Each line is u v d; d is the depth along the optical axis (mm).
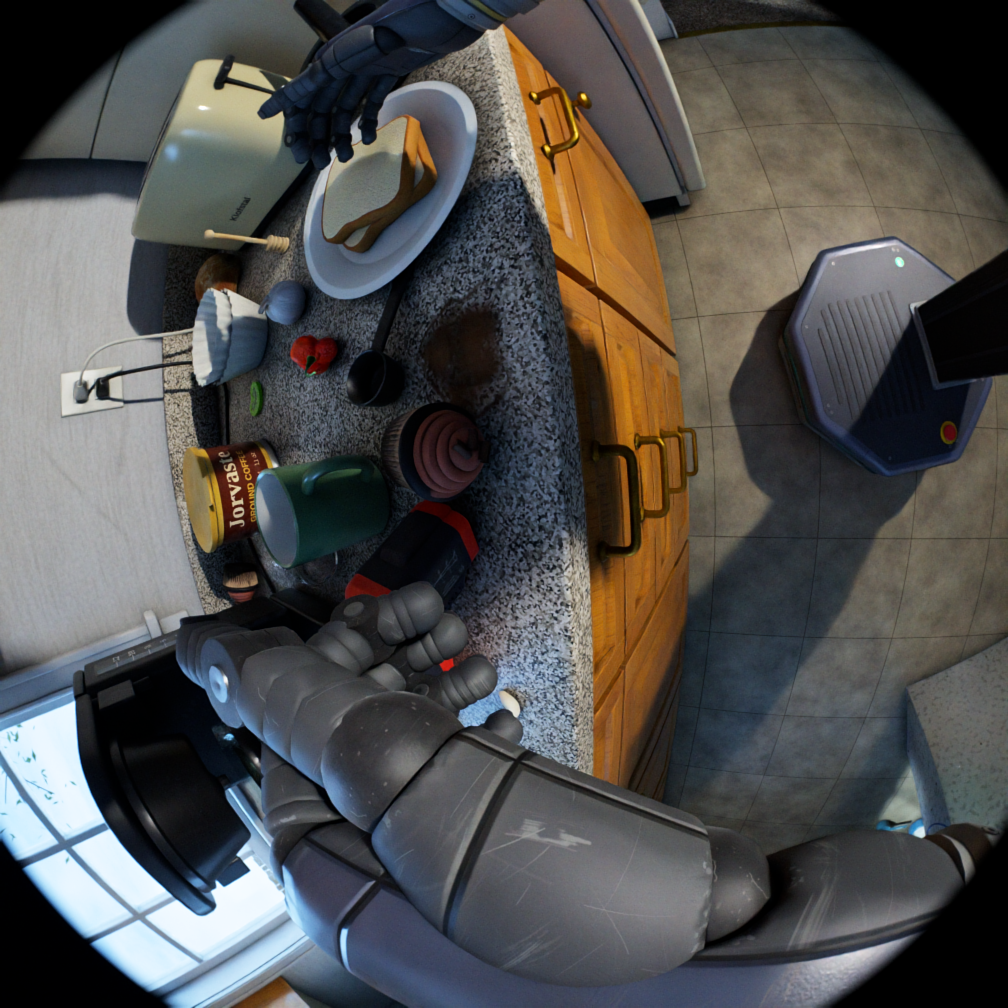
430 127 230
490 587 299
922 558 662
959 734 413
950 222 374
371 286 279
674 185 713
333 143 204
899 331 464
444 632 113
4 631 236
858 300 500
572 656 272
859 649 801
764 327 815
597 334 379
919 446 491
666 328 766
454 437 228
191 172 229
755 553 960
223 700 52
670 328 819
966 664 551
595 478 364
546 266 236
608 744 454
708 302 880
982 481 512
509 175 212
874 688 772
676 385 842
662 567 645
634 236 599
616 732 466
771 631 962
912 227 464
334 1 169
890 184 451
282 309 333
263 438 465
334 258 314
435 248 259
